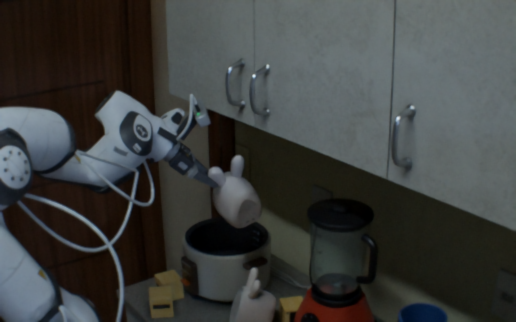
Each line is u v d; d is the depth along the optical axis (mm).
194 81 1602
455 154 988
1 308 902
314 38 1204
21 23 2334
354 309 1467
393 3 1025
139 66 2755
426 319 1469
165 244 3305
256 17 1337
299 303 1636
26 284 911
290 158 1864
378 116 1113
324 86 1212
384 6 1042
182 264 1732
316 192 1783
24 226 2574
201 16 1513
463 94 950
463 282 1417
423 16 980
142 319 1681
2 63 2332
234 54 1433
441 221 1441
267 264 1754
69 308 1005
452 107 974
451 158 997
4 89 2367
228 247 1902
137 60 2741
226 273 1675
